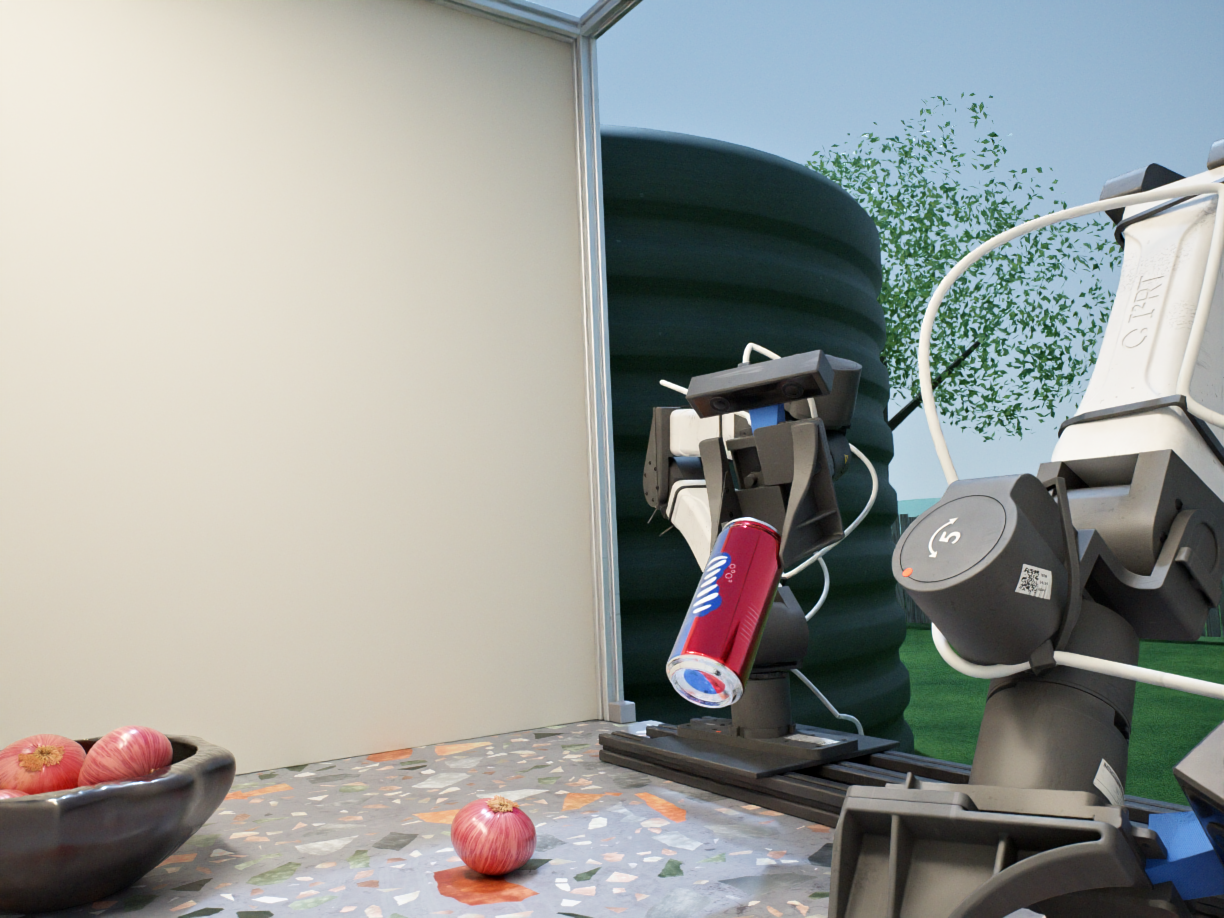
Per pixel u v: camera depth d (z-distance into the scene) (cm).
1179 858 33.6
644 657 302.9
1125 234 54.0
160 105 115.2
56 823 63.3
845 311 369.6
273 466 118.3
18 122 106.8
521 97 143.4
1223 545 43.7
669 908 65.6
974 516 40.2
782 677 100.2
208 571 113.1
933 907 34.3
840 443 89.6
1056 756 37.6
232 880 75.1
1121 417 46.8
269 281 120.3
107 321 109.7
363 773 110.9
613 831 84.0
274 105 122.8
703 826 84.4
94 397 108.3
